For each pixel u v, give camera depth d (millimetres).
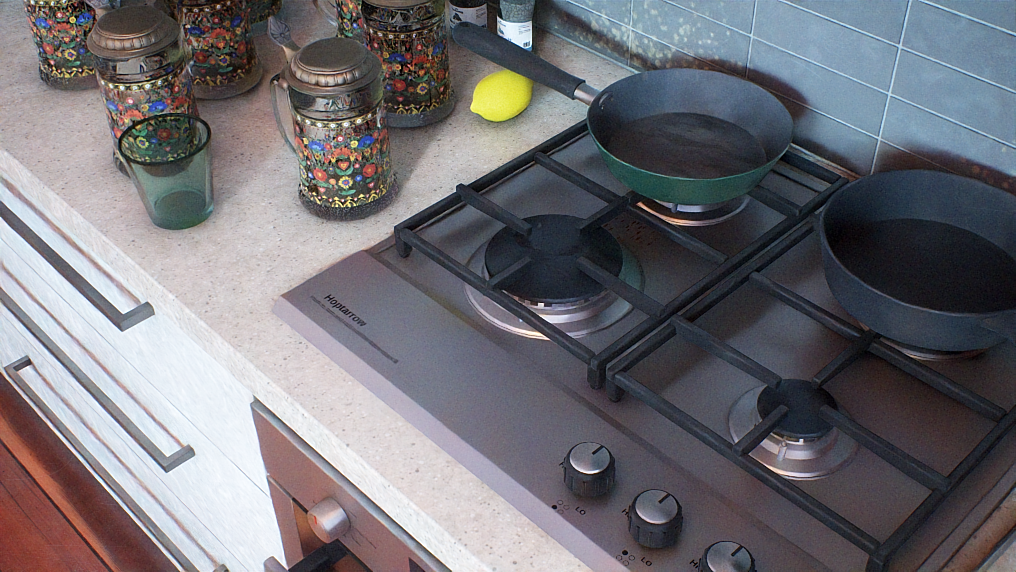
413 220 1103
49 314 1592
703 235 1133
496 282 1021
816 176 1159
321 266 1116
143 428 1503
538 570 846
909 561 839
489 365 991
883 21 1101
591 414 946
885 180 1050
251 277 1105
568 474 868
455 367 990
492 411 950
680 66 1323
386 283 1076
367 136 1120
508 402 958
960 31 1047
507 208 1172
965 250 1032
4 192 1462
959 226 1057
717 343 956
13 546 1980
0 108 1348
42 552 1969
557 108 1323
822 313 992
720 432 938
